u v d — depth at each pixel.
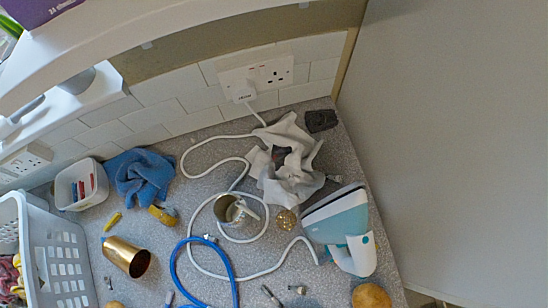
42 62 0.106
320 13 0.362
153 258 0.486
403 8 0.268
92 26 0.112
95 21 0.114
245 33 0.366
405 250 0.459
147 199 0.510
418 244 0.402
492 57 0.167
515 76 0.148
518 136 0.162
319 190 0.536
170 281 0.468
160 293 0.458
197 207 0.529
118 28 0.111
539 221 0.145
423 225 0.375
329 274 0.469
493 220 0.213
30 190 0.550
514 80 0.150
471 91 0.210
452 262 0.302
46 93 0.369
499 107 0.178
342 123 0.594
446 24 0.209
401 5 0.269
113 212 0.526
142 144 0.574
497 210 0.205
